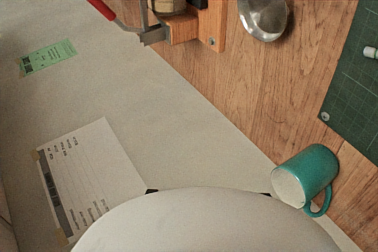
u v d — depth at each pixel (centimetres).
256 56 52.7
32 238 49.8
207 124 70.9
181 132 69.2
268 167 61.7
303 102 47.1
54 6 127.9
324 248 5.1
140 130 69.8
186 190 7.0
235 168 61.7
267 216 5.8
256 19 46.7
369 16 30.2
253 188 58.1
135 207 6.5
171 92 79.6
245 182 59.1
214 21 56.2
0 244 40.2
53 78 85.6
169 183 59.3
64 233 50.6
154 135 68.6
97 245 5.2
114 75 85.7
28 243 49.0
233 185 58.7
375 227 42.1
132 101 77.2
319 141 47.3
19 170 61.1
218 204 6.1
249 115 62.9
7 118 73.3
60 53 95.4
